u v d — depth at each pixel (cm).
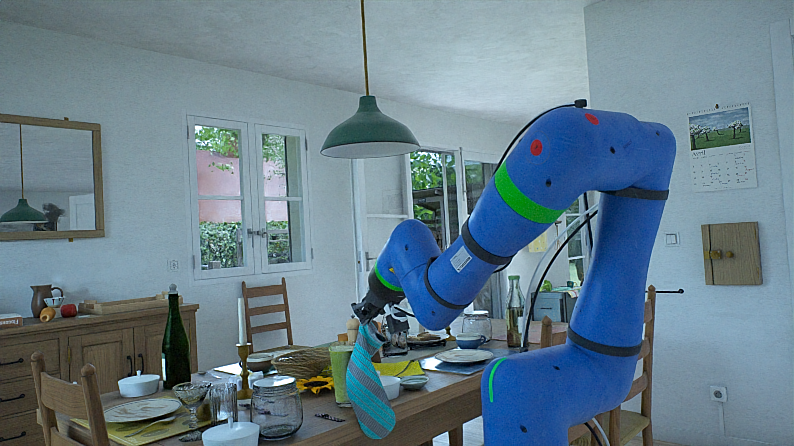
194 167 392.5
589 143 80.4
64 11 307.5
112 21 324.5
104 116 350.7
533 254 726.6
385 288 125.4
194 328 333.7
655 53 317.2
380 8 328.7
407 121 562.0
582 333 100.1
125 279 353.6
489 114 636.3
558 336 159.5
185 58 392.9
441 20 352.3
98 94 349.0
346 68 438.2
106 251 346.4
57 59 333.2
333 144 202.1
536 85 521.9
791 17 275.2
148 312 313.0
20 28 320.2
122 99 359.5
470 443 329.7
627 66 327.5
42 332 275.4
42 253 321.0
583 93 563.0
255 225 425.5
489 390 92.4
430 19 349.6
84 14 312.9
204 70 403.0
